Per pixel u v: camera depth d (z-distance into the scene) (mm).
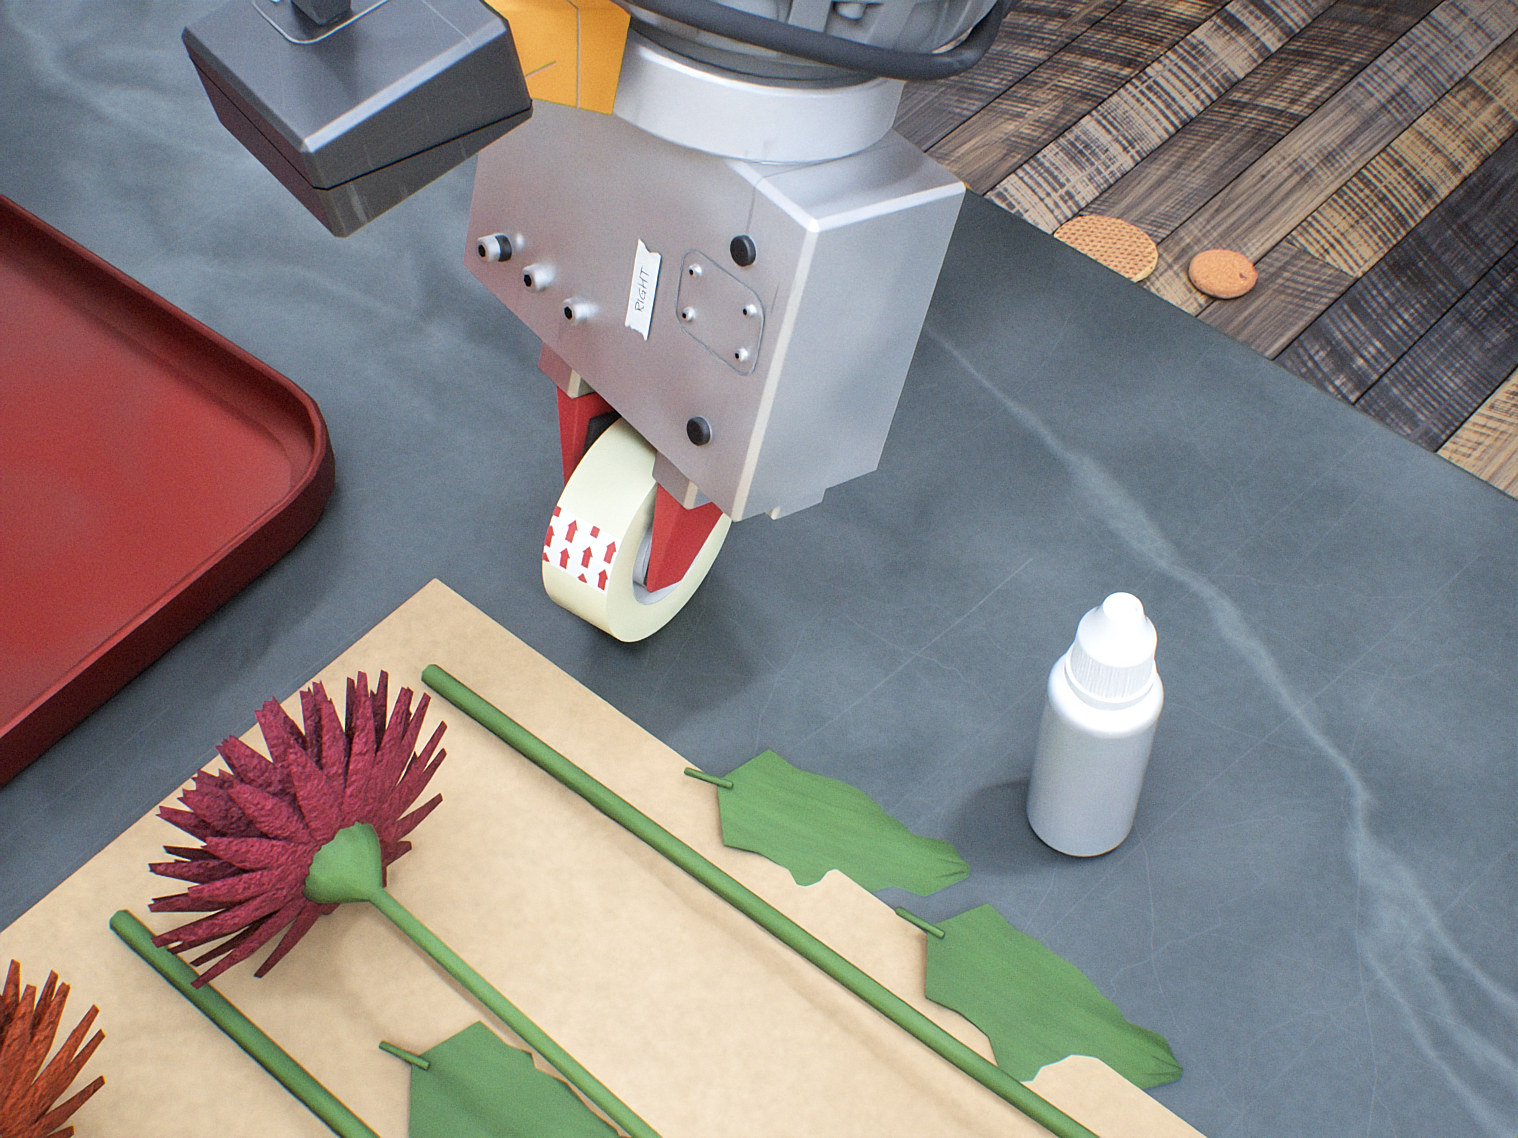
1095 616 421
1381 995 449
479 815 478
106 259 602
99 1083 417
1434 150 2038
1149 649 422
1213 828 476
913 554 529
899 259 404
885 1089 434
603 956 455
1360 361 1854
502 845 473
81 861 473
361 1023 445
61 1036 443
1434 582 522
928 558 528
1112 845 468
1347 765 487
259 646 512
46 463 543
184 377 563
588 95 377
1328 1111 432
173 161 629
